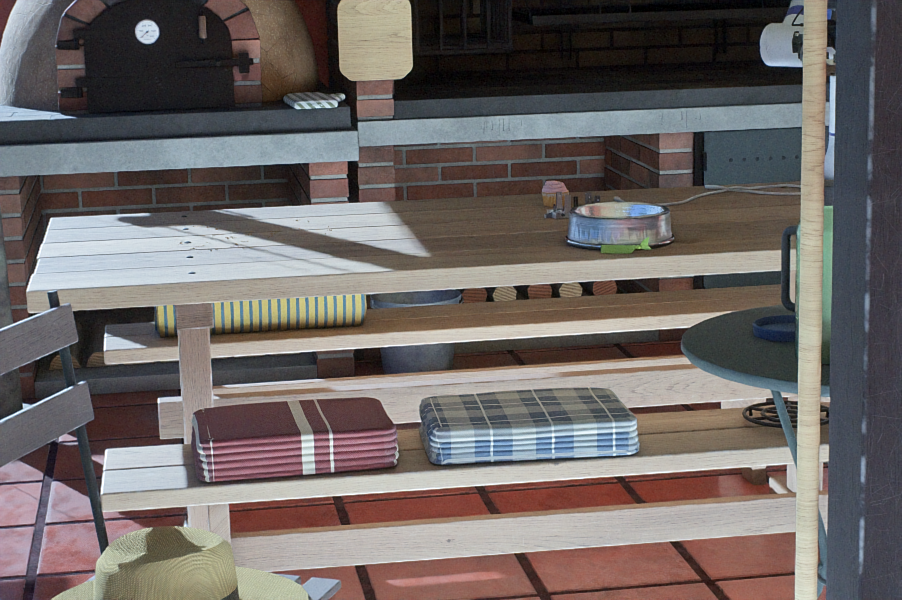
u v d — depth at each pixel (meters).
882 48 1.811
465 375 4.499
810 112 1.855
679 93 5.933
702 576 3.959
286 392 3.867
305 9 6.567
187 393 3.624
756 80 6.164
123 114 5.375
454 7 6.531
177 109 5.479
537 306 4.559
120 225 4.011
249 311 4.295
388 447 3.236
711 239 3.661
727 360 2.874
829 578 2.013
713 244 3.606
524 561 4.078
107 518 4.437
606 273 3.487
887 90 1.821
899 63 1.817
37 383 5.571
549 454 3.269
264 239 3.791
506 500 4.495
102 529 2.793
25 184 5.700
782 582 3.902
